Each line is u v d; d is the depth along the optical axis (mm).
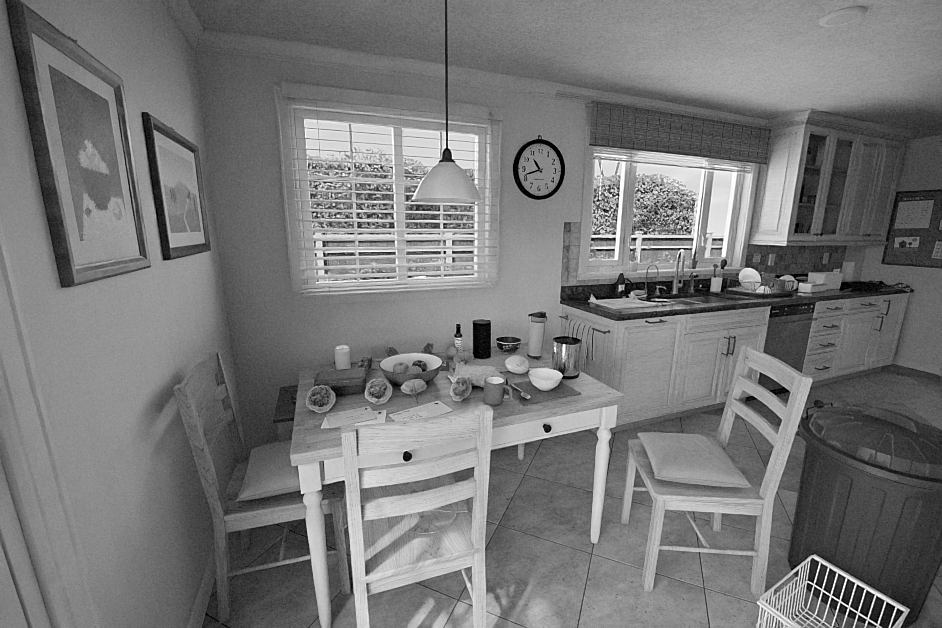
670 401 2932
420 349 2795
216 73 2059
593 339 2757
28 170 762
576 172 2959
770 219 3588
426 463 1088
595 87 2781
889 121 3459
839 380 3901
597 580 1661
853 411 1577
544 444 2723
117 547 969
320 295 2367
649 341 2730
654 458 1636
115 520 972
